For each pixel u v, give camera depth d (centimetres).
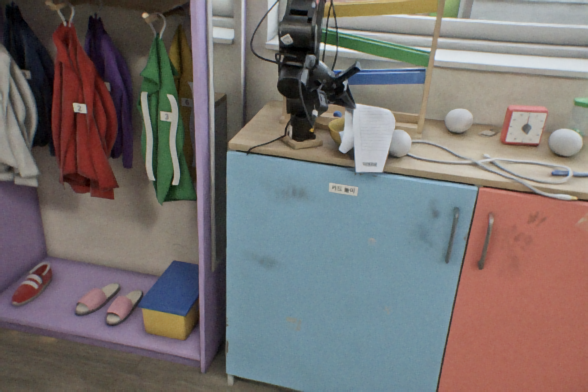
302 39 115.0
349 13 144.7
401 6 141.0
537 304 139.4
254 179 144.3
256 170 143.1
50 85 182.4
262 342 166.8
